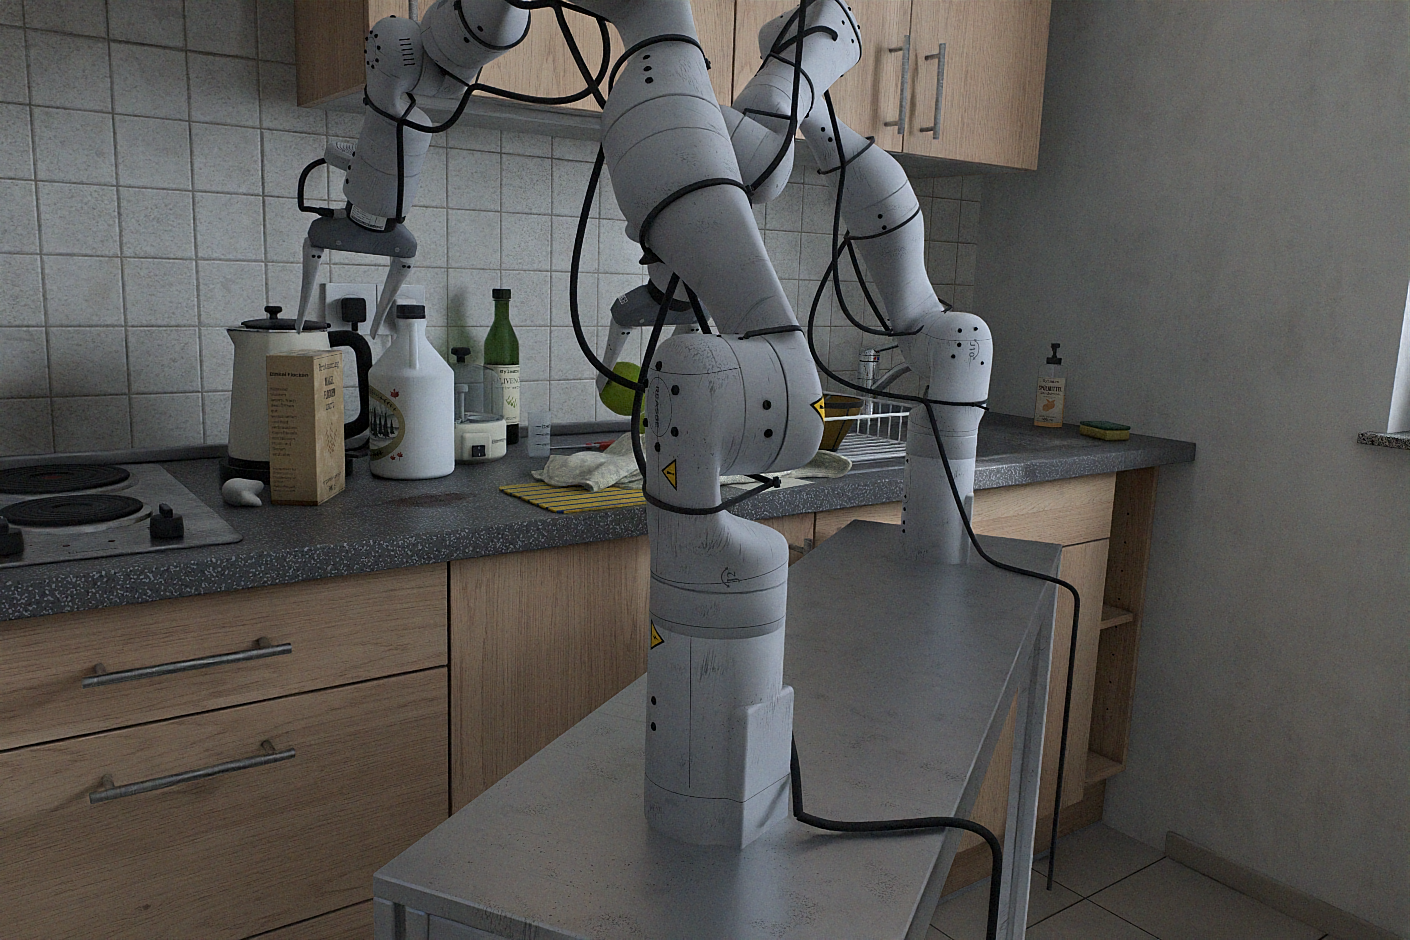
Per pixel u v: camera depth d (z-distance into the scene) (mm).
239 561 1135
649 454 705
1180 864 2308
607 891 651
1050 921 2085
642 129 749
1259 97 2070
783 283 2301
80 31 1492
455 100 1539
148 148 1563
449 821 727
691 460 659
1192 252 2200
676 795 709
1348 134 1948
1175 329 2242
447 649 1349
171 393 1634
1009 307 2576
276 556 1157
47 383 1536
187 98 1582
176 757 1167
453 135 1826
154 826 1165
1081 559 2113
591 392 2066
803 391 677
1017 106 2165
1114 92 2313
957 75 2051
